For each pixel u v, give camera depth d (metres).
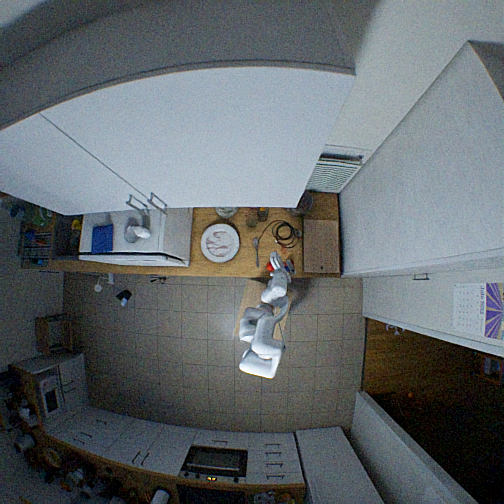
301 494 1.249
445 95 0.433
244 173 0.610
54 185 0.567
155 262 1.132
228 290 2.308
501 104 0.267
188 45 0.260
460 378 2.172
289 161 0.537
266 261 1.431
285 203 0.853
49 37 0.279
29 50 0.284
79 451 1.270
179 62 0.256
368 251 1.066
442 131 0.486
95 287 2.006
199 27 0.266
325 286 2.308
